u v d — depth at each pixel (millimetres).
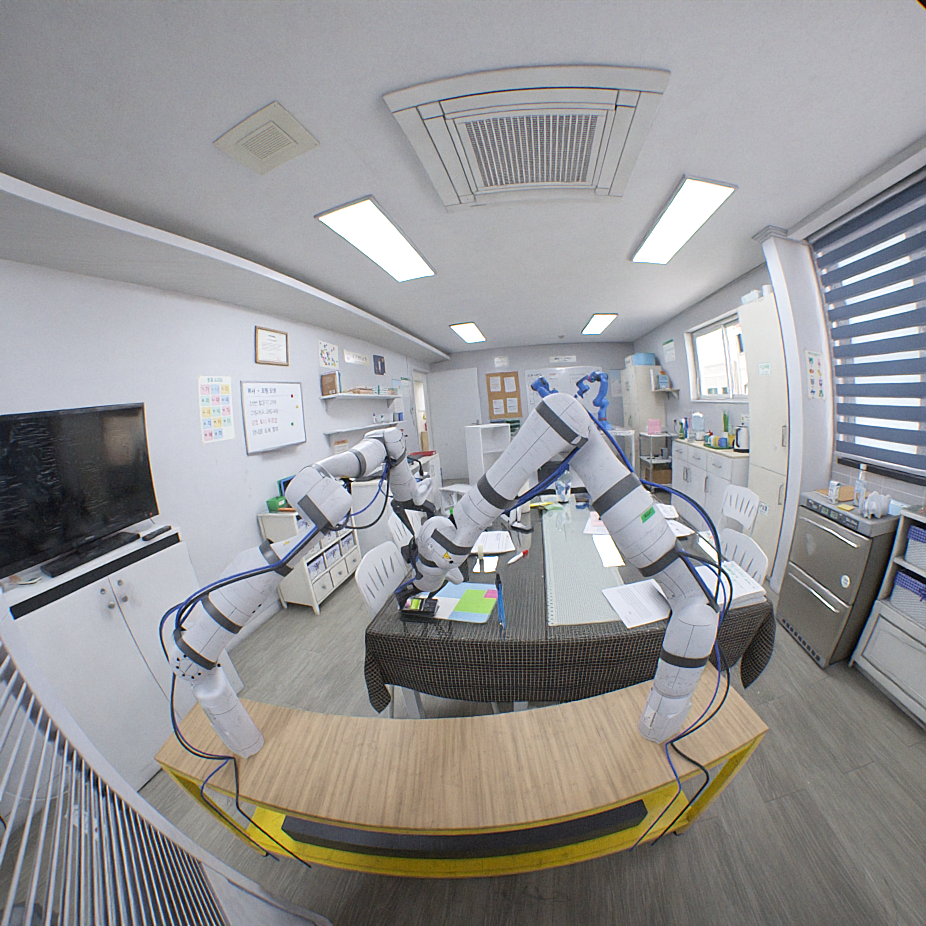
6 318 399
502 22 319
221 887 152
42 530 540
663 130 644
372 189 1178
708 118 501
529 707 1268
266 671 1517
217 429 1797
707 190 924
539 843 466
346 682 1501
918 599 413
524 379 6243
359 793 419
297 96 490
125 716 607
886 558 604
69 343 705
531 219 1600
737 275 1871
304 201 1137
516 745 540
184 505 1512
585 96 556
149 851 111
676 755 397
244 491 2037
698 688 550
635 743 467
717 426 2979
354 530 2831
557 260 2224
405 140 850
